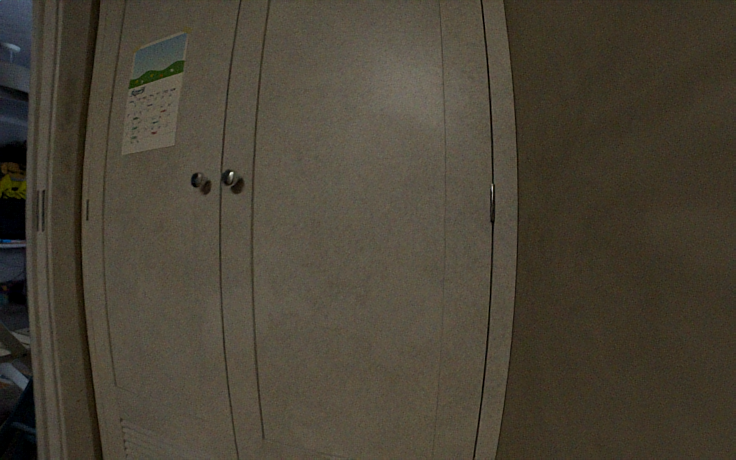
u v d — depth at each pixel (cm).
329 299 59.9
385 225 57.3
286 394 62.6
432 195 55.3
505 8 50.4
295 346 61.8
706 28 9.1
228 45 64.4
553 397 26.3
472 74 52.6
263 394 64.0
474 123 52.7
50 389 69.7
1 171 301.9
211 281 65.5
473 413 53.2
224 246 64.5
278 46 62.1
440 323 55.2
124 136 73.4
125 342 74.8
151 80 71.1
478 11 51.9
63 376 70.5
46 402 70.4
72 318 73.9
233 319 64.4
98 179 75.7
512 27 46.3
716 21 8.7
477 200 52.9
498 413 52.1
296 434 62.4
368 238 58.0
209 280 65.7
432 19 54.6
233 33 64.1
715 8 8.7
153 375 72.3
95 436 78.2
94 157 76.2
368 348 58.3
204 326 66.4
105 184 75.7
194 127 67.3
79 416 73.5
